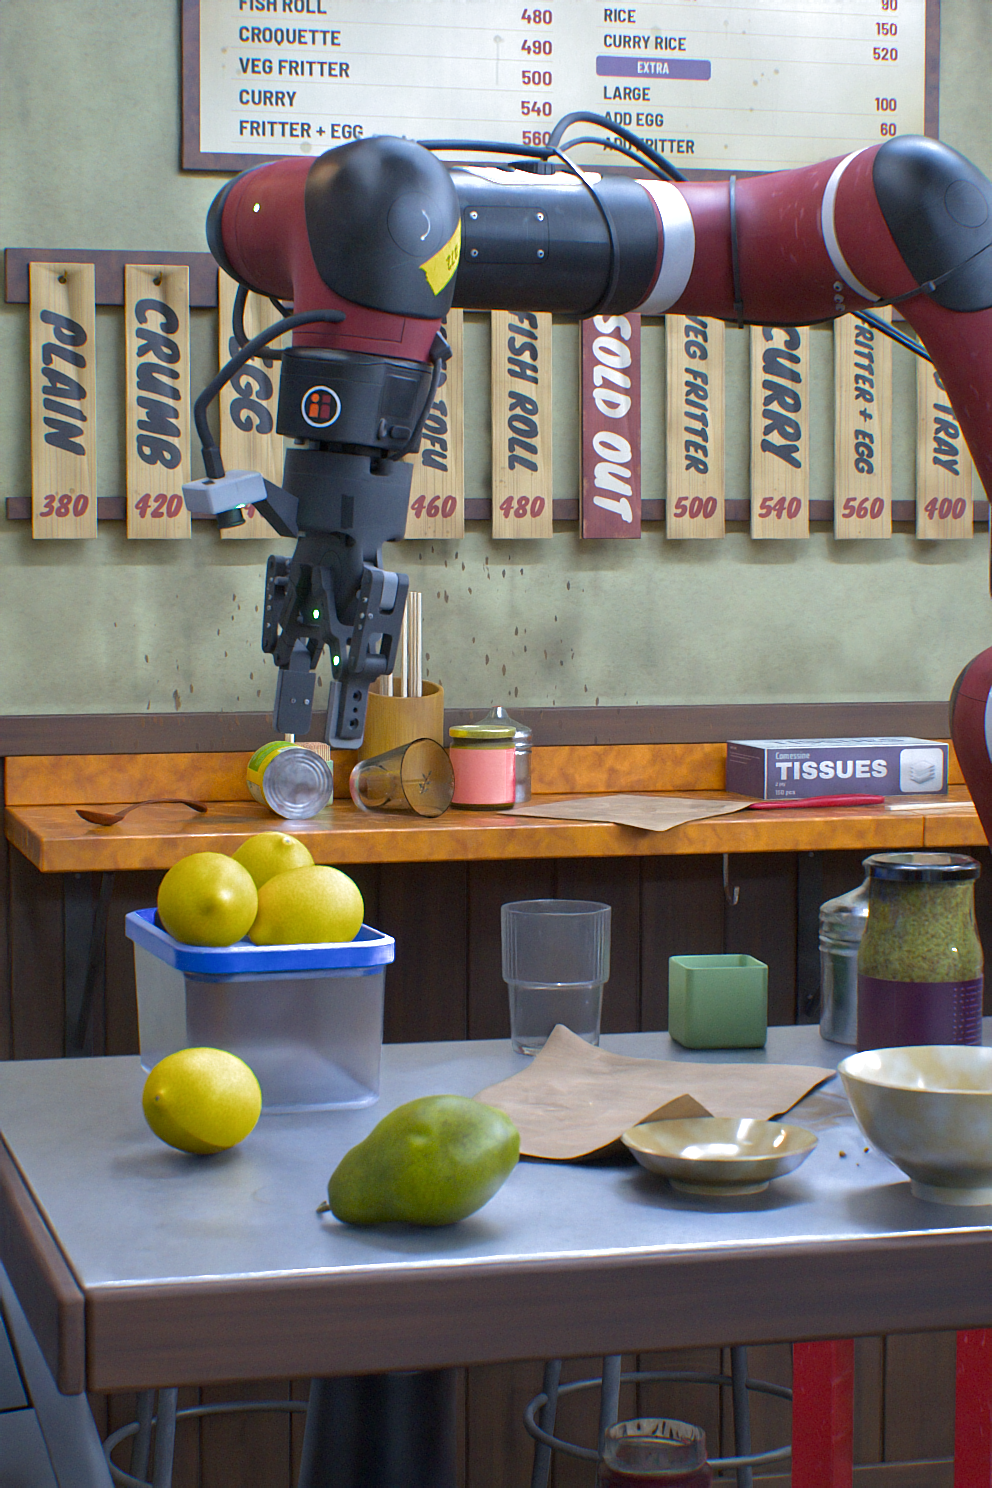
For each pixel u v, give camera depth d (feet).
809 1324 4.379
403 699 10.801
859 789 11.254
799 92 11.435
